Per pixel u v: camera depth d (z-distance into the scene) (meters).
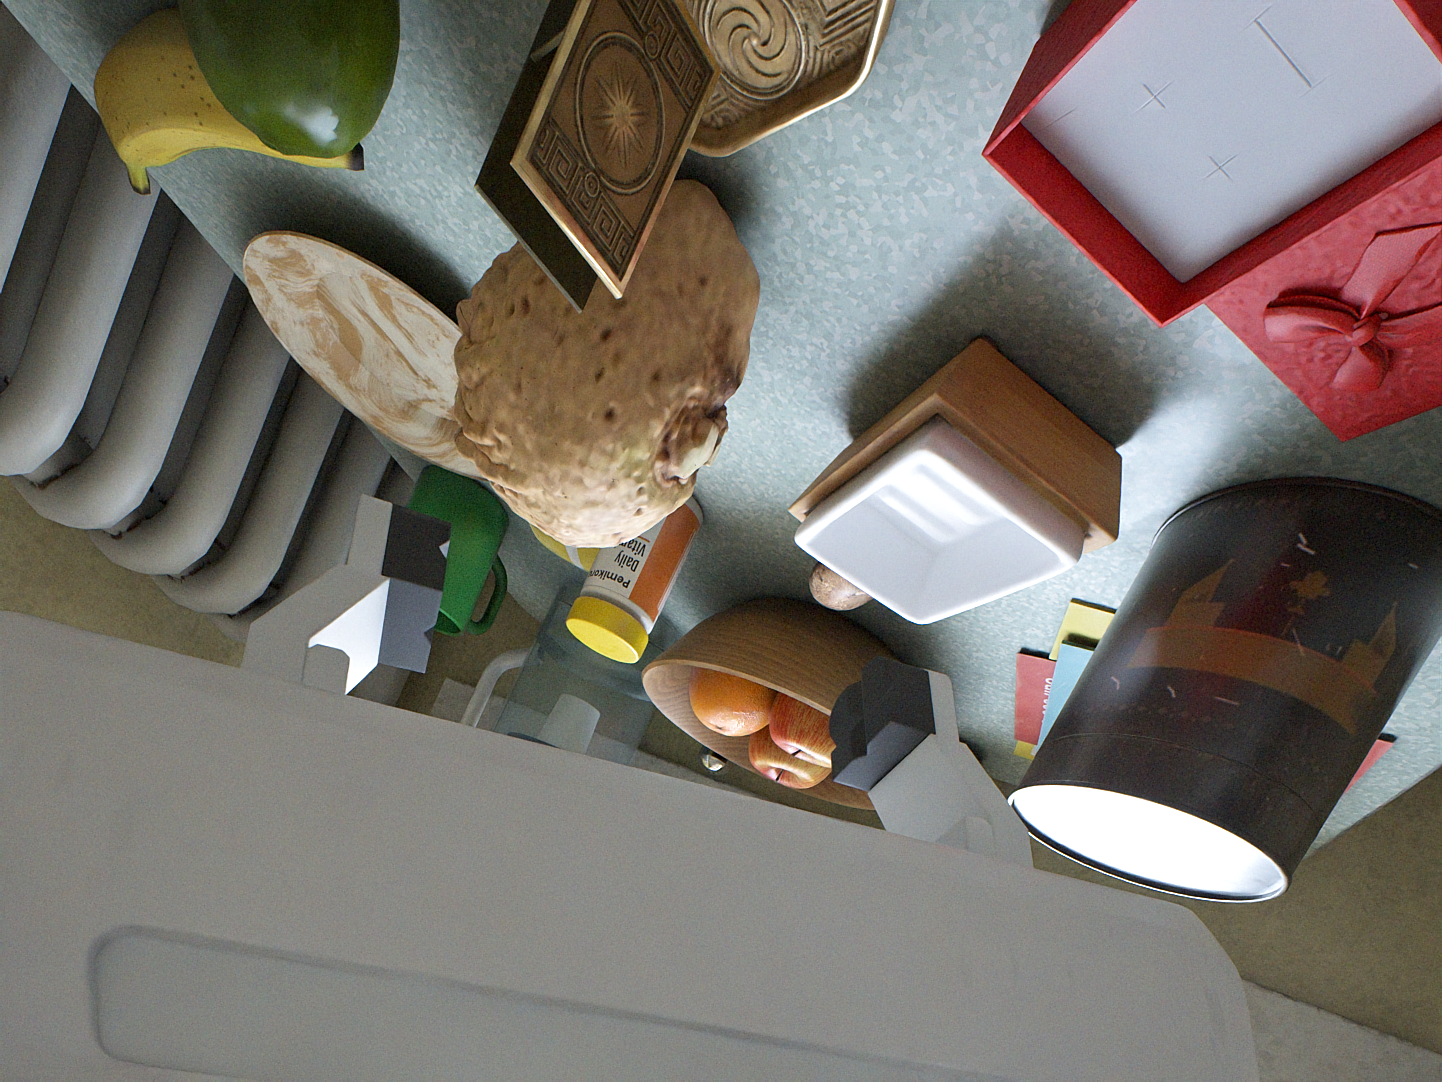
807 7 0.244
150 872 0.095
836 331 0.360
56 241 0.566
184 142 0.388
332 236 0.457
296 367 0.731
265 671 0.116
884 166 0.285
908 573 0.437
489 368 0.341
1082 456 0.340
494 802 0.111
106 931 0.092
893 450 0.356
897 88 0.261
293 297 0.506
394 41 0.285
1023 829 0.150
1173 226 0.242
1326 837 0.570
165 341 0.591
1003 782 0.777
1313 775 0.327
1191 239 0.243
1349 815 0.531
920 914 0.126
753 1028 0.112
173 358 0.597
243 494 0.744
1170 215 0.240
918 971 0.123
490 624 0.757
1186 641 0.337
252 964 0.098
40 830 0.093
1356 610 0.315
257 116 0.288
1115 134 0.228
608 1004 0.107
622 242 0.251
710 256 0.322
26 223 0.559
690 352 0.330
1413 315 0.236
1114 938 0.137
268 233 0.448
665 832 0.117
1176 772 0.332
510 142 0.242
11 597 0.755
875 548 0.431
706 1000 0.111
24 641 0.099
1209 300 0.259
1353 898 0.669
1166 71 0.210
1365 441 0.298
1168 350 0.300
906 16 0.242
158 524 0.667
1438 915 0.647
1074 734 0.366
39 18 0.404
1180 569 0.348
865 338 0.356
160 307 0.588
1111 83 0.218
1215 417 0.316
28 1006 0.086
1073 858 0.439
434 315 0.453
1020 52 0.238
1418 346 0.244
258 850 0.100
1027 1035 0.125
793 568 0.562
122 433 0.600
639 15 0.230
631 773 0.120
